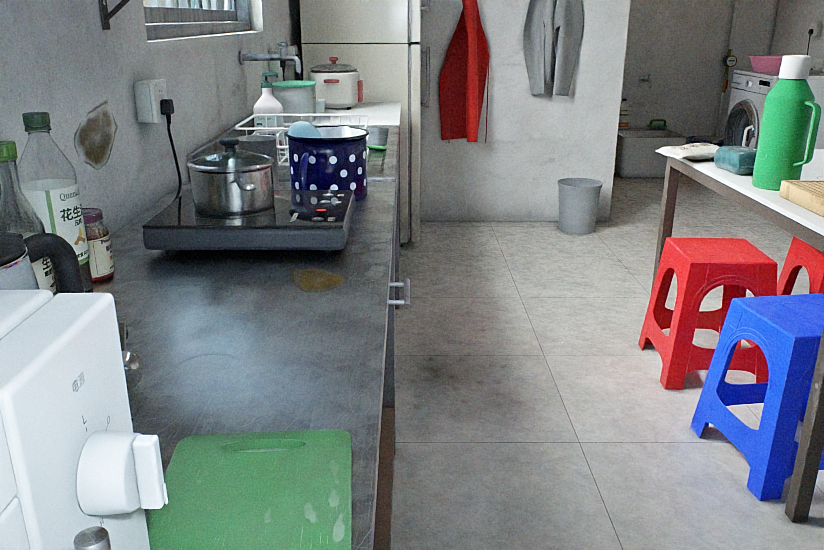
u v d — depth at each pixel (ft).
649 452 7.018
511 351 9.137
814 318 6.350
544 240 13.683
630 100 19.946
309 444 2.329
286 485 2.125
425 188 14.751
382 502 5.456
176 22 6.643
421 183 14.717
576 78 14.032
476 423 7.517
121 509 1.124
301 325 3.319
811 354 6.030
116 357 1.259
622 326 9.878
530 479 6.607
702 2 19.104
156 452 1.145
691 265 7.851
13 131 3.536
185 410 2.601
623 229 14.395
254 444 2.361
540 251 13.040
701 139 19.060
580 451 7.034
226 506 2.034
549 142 14.444
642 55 19.550
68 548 1.080
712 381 7.078
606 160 14.567
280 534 1.924
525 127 14.344
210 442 2.340
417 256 12.764
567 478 6.622
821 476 6.652
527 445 7.132
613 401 7.949
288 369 2.904
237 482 2.139
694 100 19.950
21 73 3.609
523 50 13.856
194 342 3.145
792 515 6.031
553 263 12.405
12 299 1.197
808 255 8.358
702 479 6.608
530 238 13.806
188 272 4.006
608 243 13.503
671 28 19.320
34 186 3.543
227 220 4.307
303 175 5.162
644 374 8.551
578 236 13.934
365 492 2.153
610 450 7.050
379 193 5.804
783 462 6.248
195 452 2.286
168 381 2.808
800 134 6.580
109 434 1.150
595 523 6.033
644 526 5.998
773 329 6.233
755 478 6.375
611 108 14.224
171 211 4.506
